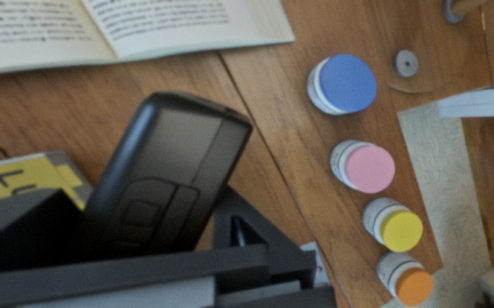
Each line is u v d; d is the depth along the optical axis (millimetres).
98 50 178
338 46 269
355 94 226
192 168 100
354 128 295
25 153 181
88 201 90
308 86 249
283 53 246
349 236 319
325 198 294
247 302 73
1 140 174
